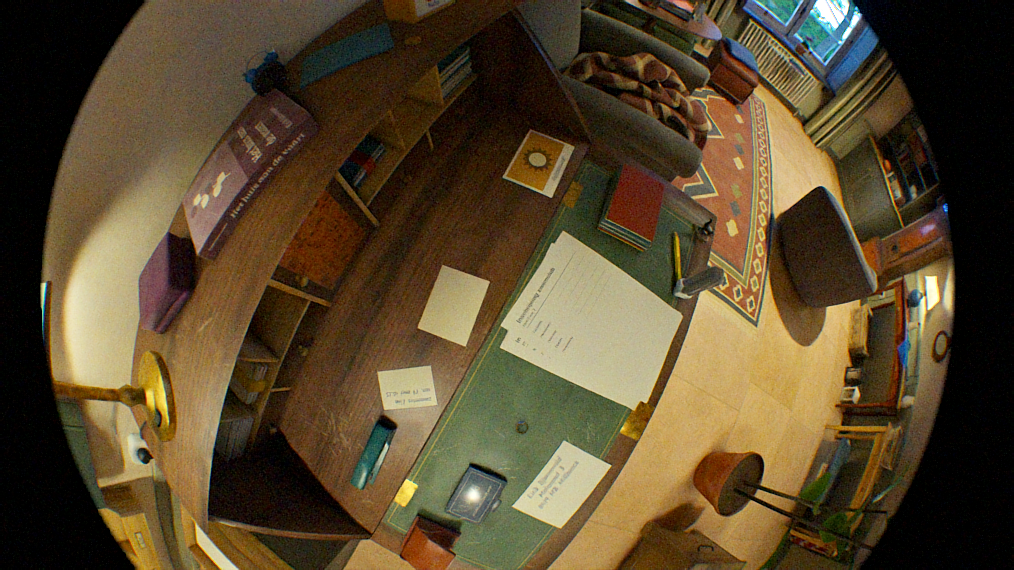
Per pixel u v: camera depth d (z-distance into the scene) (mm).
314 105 291
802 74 1142
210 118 262
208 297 240
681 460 1165
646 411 508
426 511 465
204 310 237
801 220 1130
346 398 507
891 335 758
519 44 443
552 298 549
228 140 252
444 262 561
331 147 275
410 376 519
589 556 1059
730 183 1478
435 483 479
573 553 1067
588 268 561
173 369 219
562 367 526
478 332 536
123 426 169
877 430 501
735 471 889
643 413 508
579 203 588
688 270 565
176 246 221
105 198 106
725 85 1538
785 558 738
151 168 189
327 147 275
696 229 576
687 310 548
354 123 281
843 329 1290
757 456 898
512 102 616
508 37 435
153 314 191
